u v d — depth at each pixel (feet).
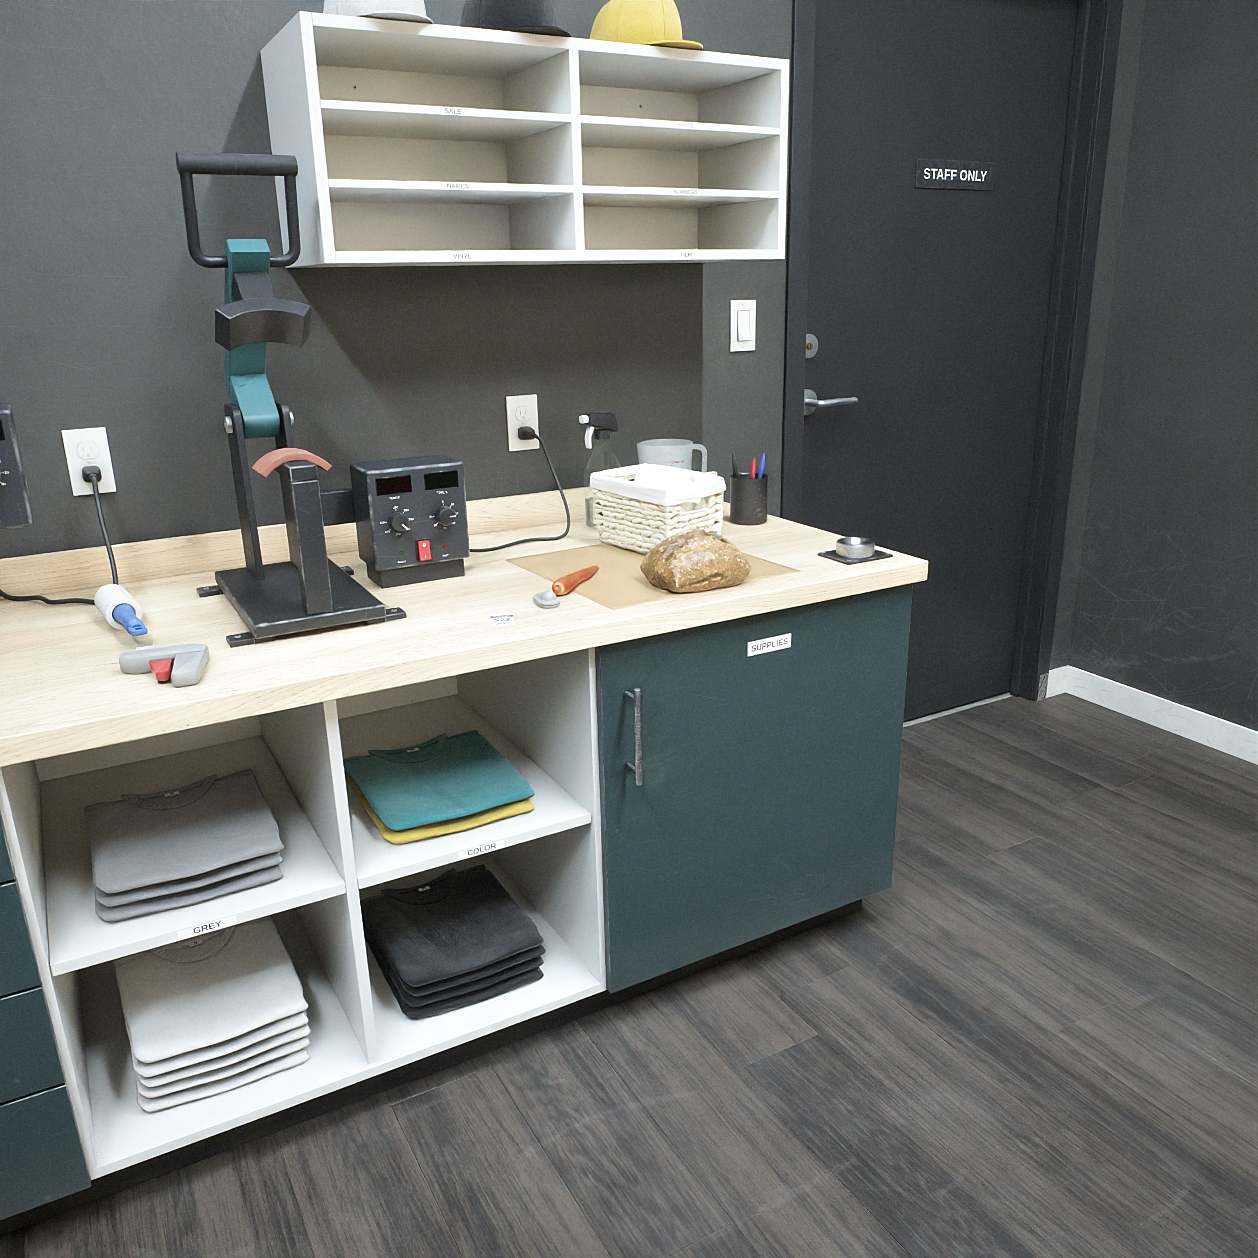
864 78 8.229
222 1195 5.161
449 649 4.964
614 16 6.177
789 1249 4.814
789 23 7.505
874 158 8.481
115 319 5.926
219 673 4.713
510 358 7.155
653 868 6.016
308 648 5.018
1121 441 10.138
